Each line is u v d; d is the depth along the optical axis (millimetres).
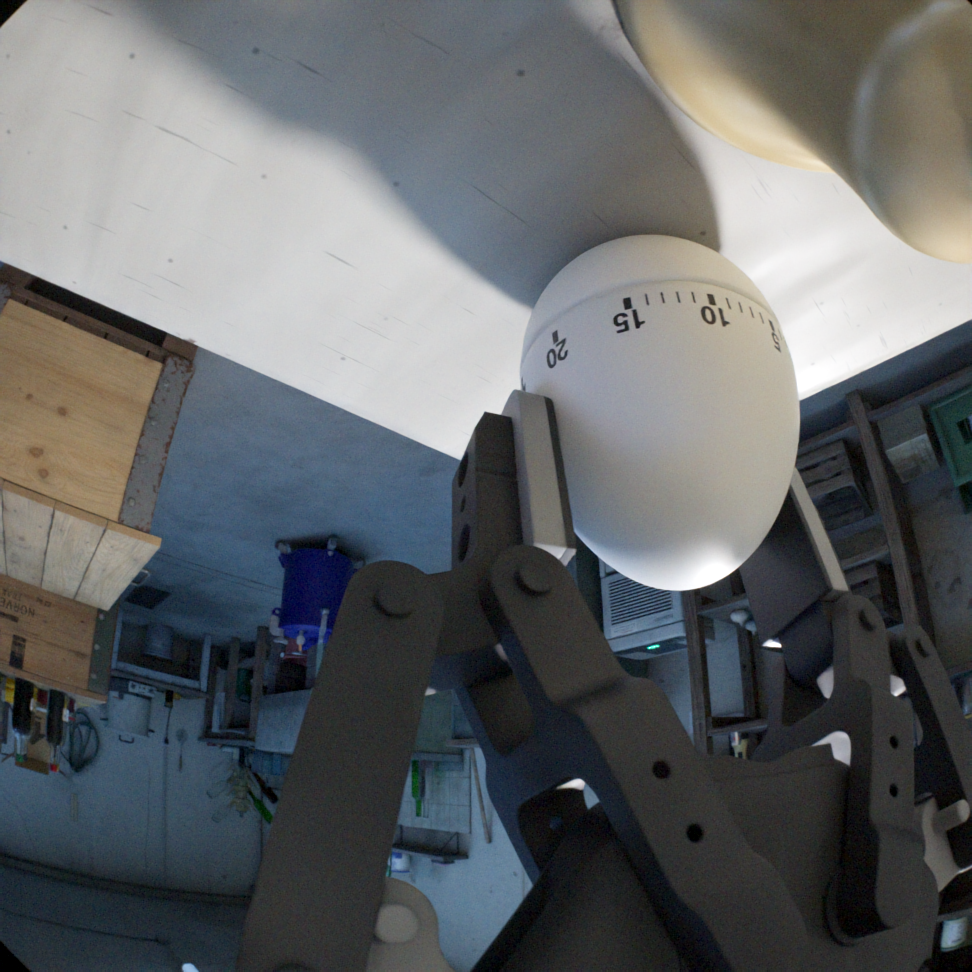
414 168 113
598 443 104
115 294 136
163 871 3506
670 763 63
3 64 65
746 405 98
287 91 93
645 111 99
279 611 2400
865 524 1850
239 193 114
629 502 103
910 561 1471
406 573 76
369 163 111
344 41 84
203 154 103
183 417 1699
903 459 1527
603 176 115
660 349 100
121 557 1183
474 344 164
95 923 2221
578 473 109
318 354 166
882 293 137
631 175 114
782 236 125
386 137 105
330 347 163
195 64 83
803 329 154
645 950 51
